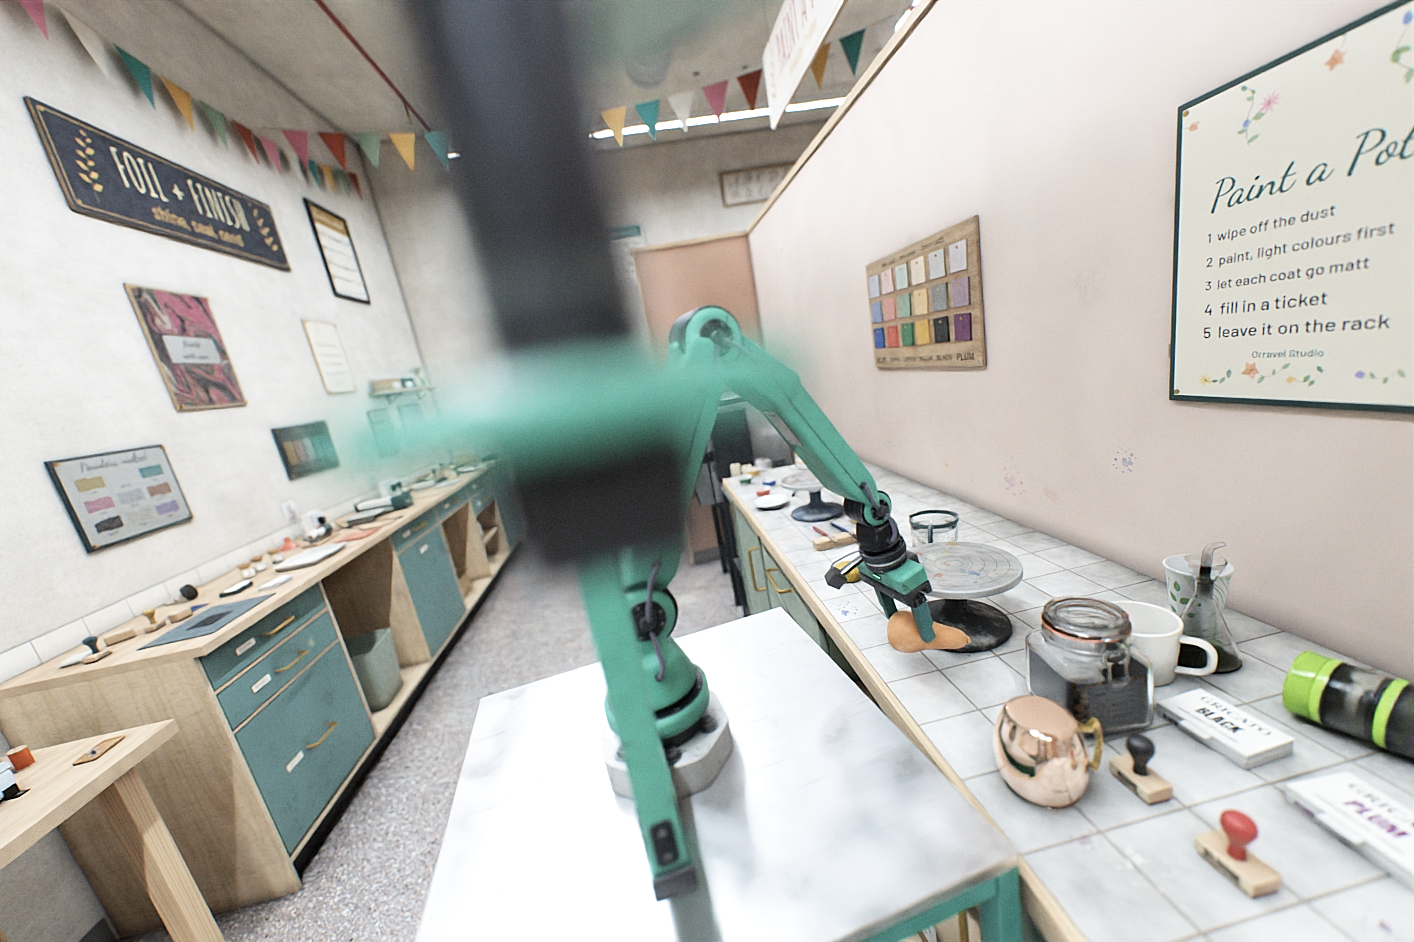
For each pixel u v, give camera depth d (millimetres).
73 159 1975
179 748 1543
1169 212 819
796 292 2669
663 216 5600
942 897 476
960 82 1213
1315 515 712
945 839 518
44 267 1818
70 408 1810
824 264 2232
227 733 1554
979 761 647
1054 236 1041
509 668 2836
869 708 716
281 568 2131
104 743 1287
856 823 552
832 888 491
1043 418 1168
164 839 1333
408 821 1903
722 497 2908
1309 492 713
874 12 3864
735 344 592
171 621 1738
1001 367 1270
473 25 65
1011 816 571
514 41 66
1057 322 1076
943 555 943
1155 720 661
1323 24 610
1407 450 612
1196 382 821
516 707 863
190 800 1581
